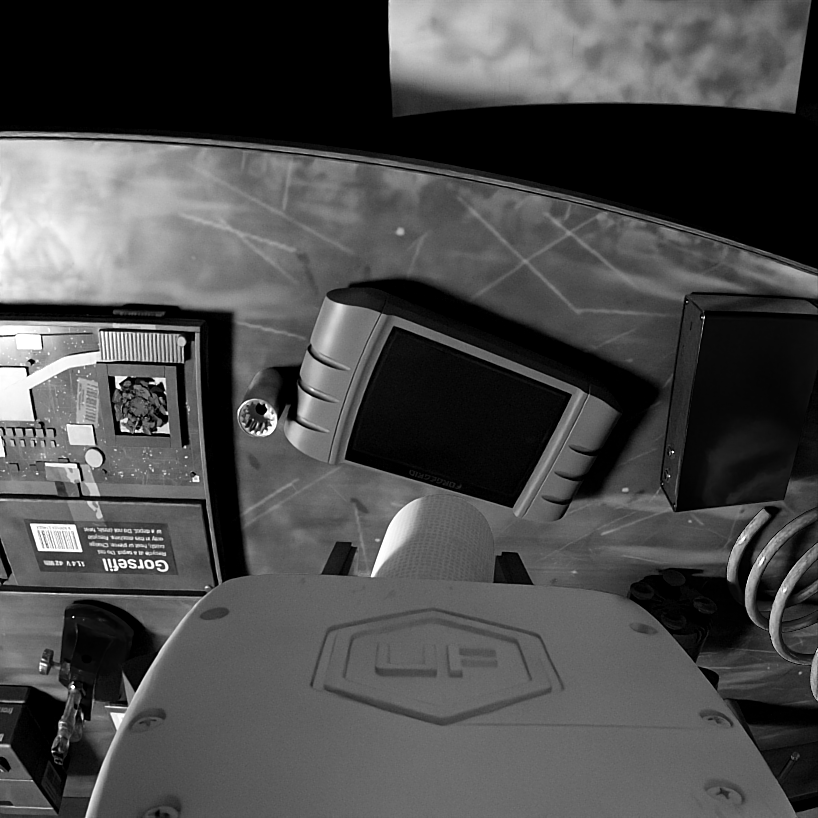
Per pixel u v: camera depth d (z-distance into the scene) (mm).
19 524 252
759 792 81
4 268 180
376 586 108
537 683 89
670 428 515
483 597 117
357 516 435
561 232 380
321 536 427
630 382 482
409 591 110
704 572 659
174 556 345
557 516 488
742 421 498
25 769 299
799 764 980
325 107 672
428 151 779
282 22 549
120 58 433
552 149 905
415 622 98
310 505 407
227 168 241
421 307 355
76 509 278
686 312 454
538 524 527
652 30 428
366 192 299
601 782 71
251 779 50
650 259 423
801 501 656
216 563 368
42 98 352
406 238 331
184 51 489
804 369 492
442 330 354
